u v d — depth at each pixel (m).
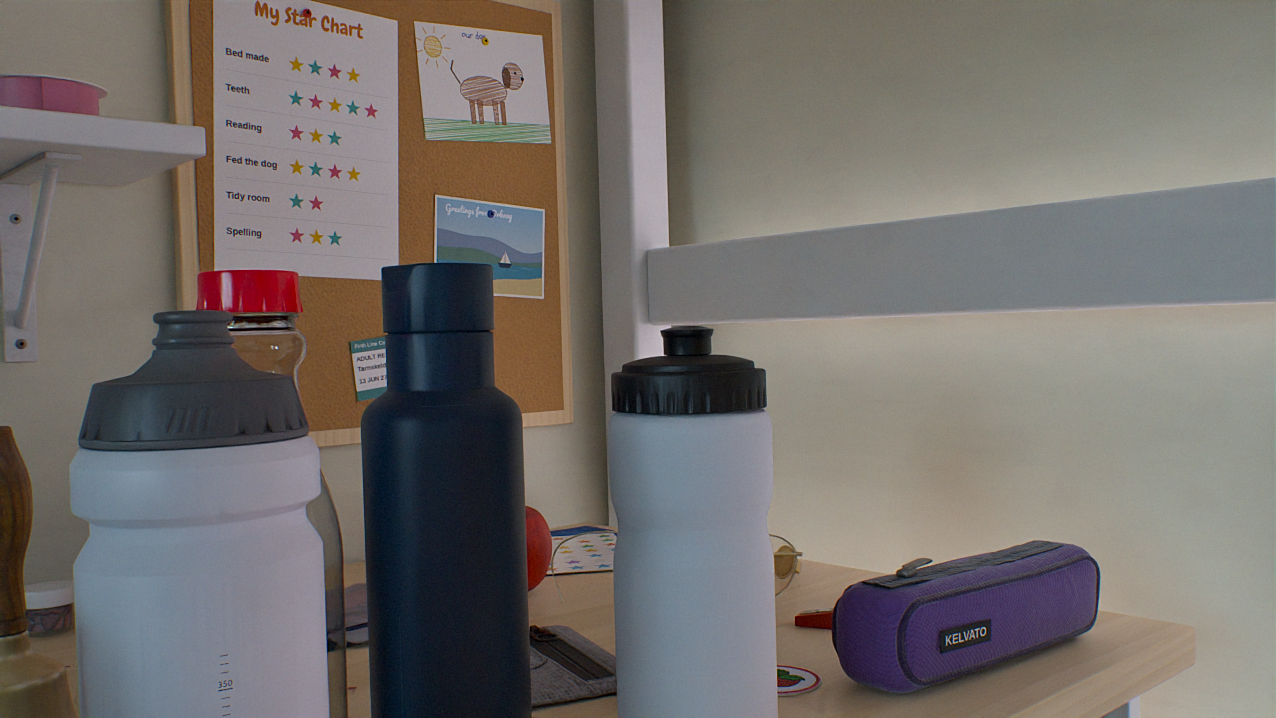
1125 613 0.864
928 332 0.987
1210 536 0.814
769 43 1.112
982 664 0.586
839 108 1.050
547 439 1.143
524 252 1.102
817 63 1.068
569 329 1.145
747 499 0.466
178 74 0.877
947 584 0.584
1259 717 0.794
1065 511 0.897
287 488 0.332
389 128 1.001
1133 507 0.856
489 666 0.475
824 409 1.078
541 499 1.138
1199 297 0.729
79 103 0.715
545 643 0.663
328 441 0.964
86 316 0.844
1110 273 0.773
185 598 0.313
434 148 1.034
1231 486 0.802
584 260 1.176
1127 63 0.845
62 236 0.833
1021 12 0.908
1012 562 0.632
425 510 0.465
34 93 0.695
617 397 0.480
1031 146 0.907
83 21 0.842
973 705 0.548
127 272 0.864
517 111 1.097
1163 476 0.838
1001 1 0.921
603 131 1.149
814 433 1.089
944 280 0.873
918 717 0.534
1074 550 0.661
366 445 0.481
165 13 0.881
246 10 0.912
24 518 0.466
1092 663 0.610
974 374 0.954
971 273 0.855
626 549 0.478
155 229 0.878
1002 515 0.940
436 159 1.035
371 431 0.476
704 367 0.465
